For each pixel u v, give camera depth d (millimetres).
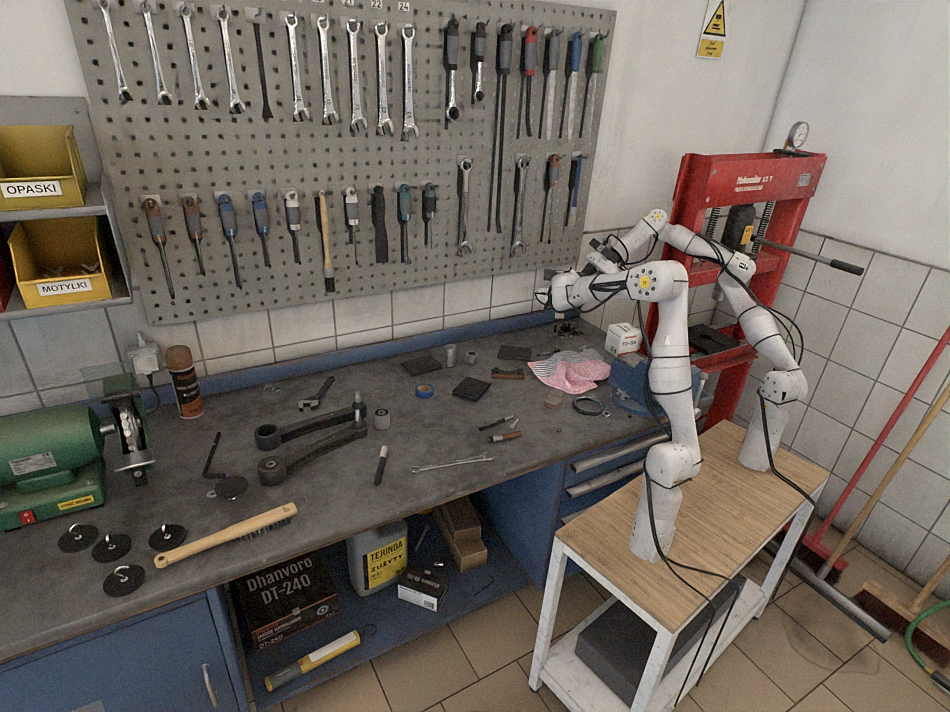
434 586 1764
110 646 1090
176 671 1208
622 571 1335
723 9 1975
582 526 1459
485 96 1650
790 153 2027
